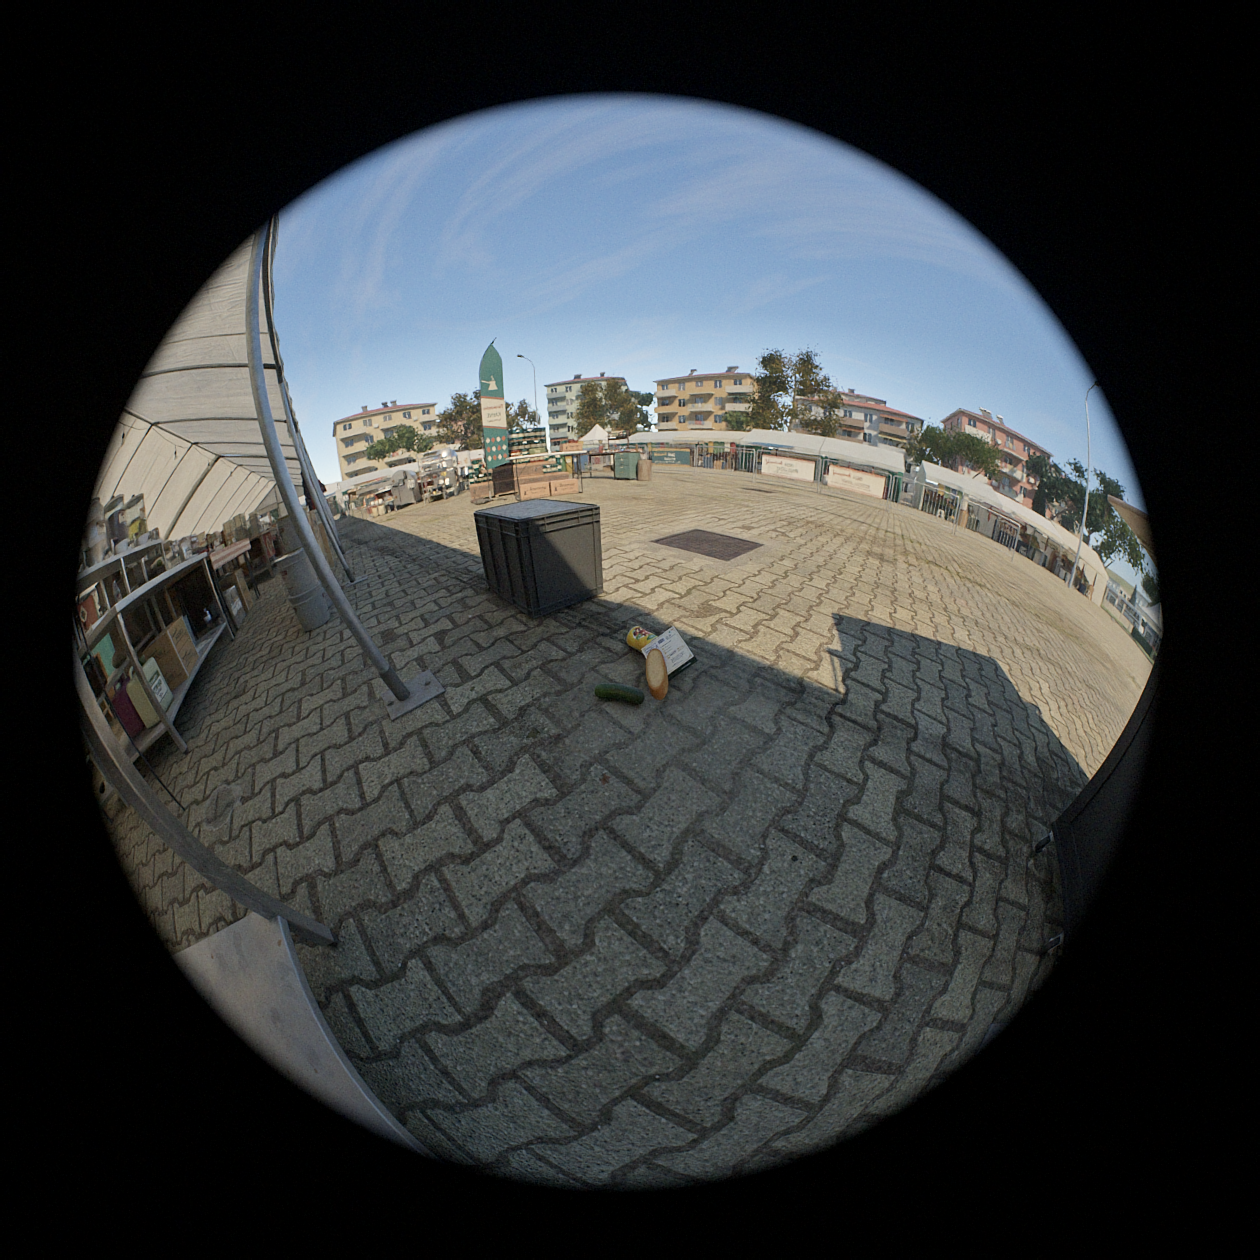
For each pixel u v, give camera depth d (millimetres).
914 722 733
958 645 1072
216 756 543
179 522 2002
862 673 963
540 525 1198
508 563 1368
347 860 449
